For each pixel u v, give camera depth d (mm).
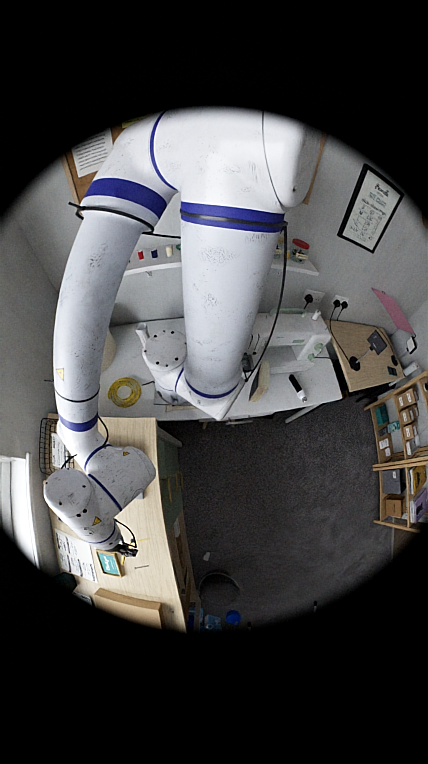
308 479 1251
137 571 317
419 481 593
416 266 484
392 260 531
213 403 525
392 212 281
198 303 248
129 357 895
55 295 646
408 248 409
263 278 216
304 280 817
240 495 1215
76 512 145
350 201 336
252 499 1196
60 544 295
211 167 83
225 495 1216
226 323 268
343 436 1417
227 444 1415
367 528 859
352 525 928
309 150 52
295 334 642
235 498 1203
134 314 962
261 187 94
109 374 848
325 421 1496
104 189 97
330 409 1550
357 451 1328
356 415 1512
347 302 926
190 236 166
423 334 827
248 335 332
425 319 770
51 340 663
